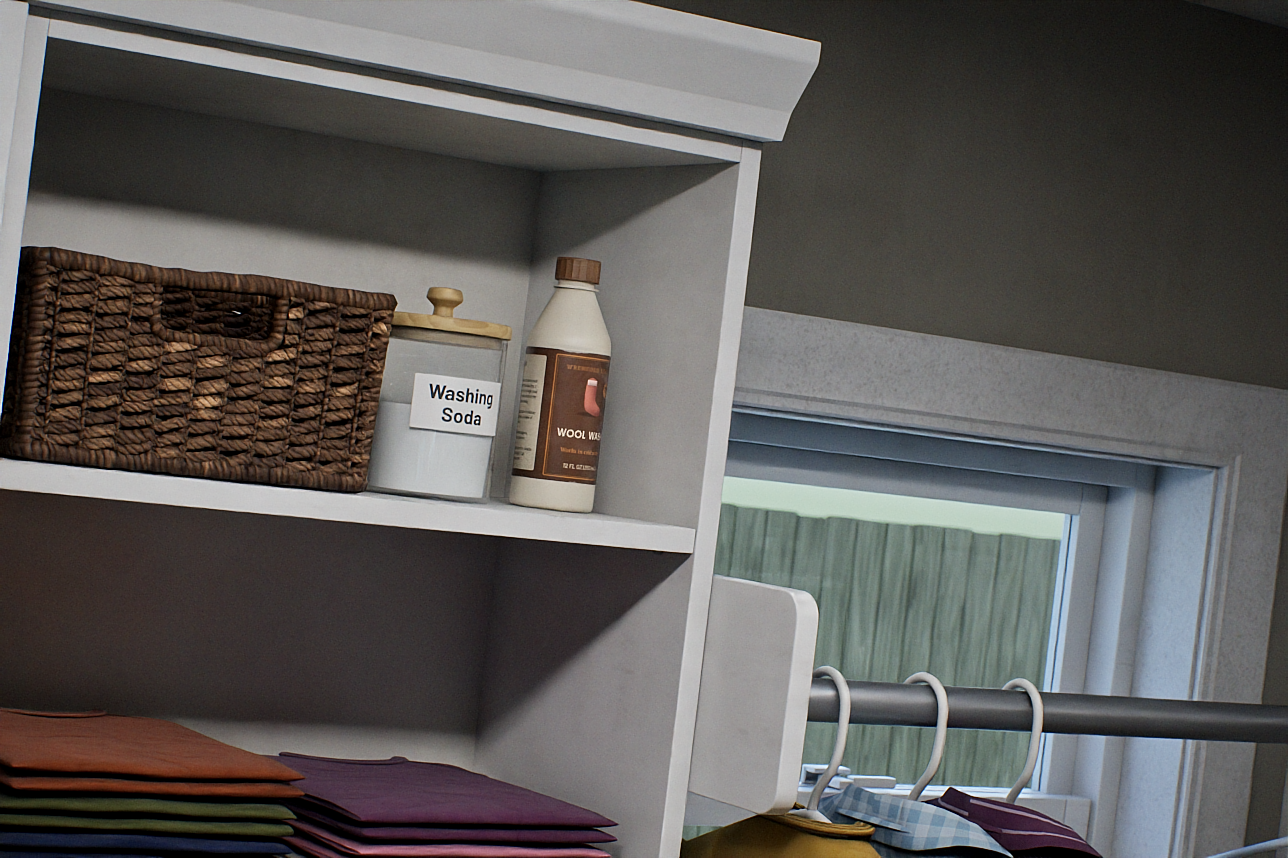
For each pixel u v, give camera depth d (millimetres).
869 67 2391
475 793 1979
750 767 1900
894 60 2405
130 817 1766
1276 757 2714
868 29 2388
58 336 1721
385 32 1762
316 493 1793
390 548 2154
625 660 2020
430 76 1807
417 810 1872
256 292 1783
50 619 2006
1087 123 2529
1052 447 2529
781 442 2467
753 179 1962
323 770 2004
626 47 1842
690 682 1958
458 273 2172
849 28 2377
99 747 1806
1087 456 2661
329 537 2125
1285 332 2684
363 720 2150
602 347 2006
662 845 1954
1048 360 2497
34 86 1671
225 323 1993
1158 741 2671
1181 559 2671
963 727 2008
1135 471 2700
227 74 1772
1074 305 2533
